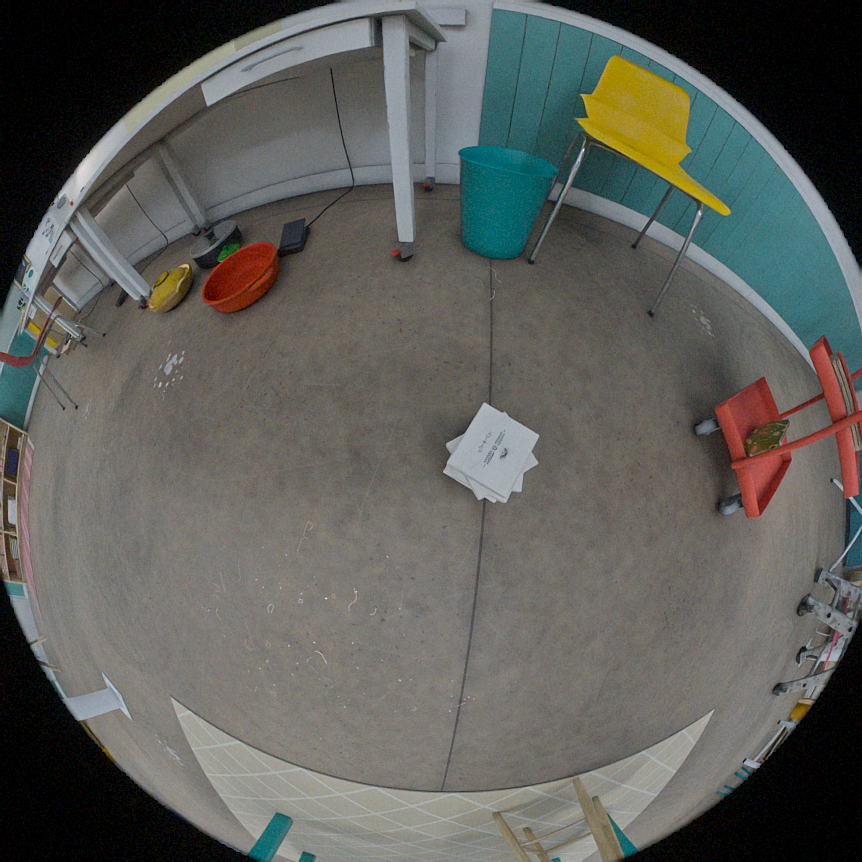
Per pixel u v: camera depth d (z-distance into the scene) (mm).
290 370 582
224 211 813
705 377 617
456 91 399
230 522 486
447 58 238
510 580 474
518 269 682
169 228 758
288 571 467
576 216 812
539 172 488
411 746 359
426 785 311
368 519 501
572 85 261
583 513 509
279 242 731
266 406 557
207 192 656
